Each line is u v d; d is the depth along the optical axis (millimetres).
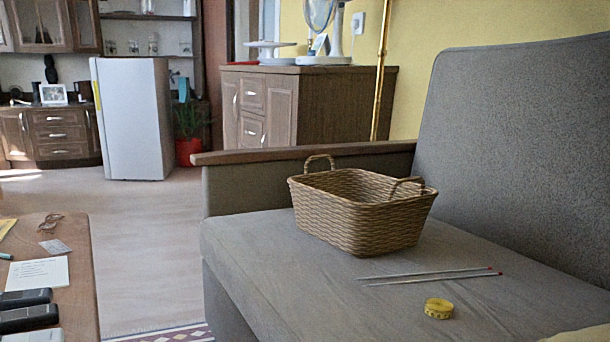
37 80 4210
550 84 1066
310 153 1436
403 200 982
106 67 3297
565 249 1052
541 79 1087
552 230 1075
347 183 1282
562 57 1053
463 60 1307
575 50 1033
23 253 993
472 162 1273
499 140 1189
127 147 3523
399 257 1035
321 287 909
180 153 4086
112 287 1909
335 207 1030
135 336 1554
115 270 2066
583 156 999
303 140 1866
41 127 3824
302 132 1851
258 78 2139
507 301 850
